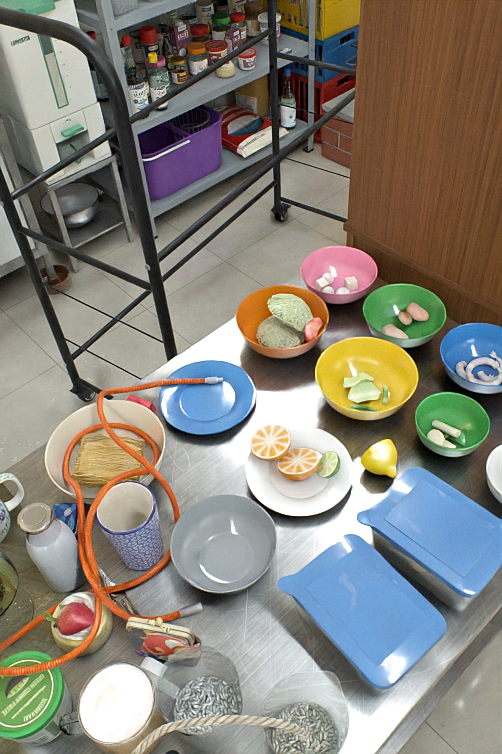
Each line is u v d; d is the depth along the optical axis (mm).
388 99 1142
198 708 803
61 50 2174
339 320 1282
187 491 1043
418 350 1218
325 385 1138
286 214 2831
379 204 1297
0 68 2154
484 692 1564
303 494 1020
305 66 3073
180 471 1068
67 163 1743
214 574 938
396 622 806
